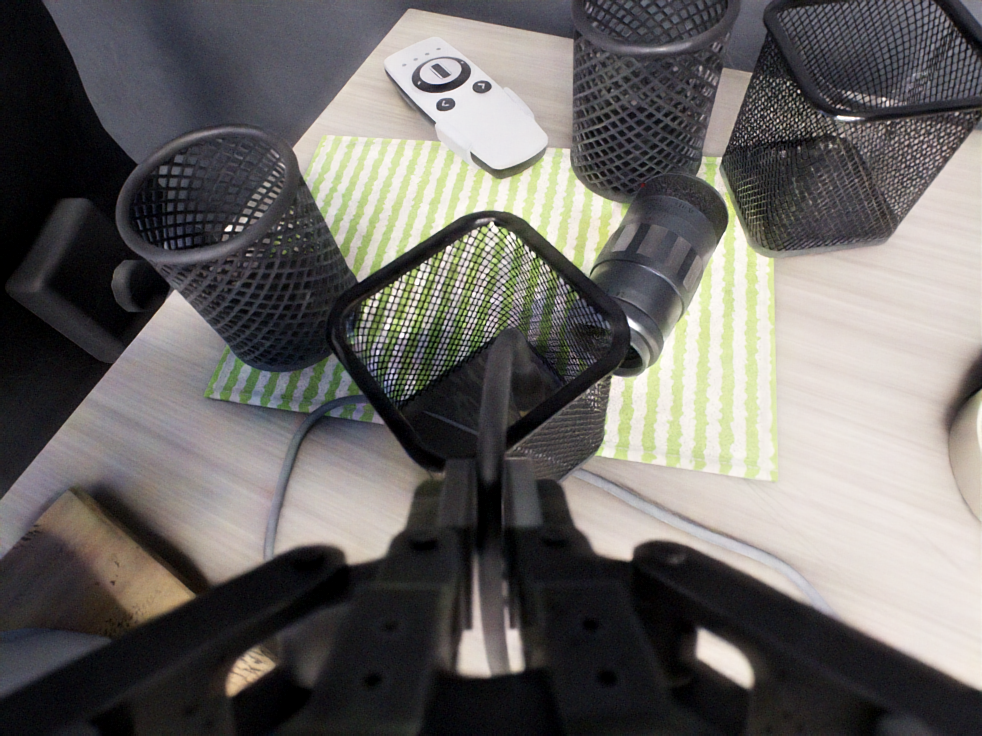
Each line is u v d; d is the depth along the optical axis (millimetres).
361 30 552
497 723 67
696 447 287
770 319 316
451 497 124
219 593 90
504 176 371
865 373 299
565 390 200
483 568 143
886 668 74
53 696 70
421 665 68
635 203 311
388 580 93
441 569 96
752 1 388
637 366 293
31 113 435
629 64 428
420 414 308
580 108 330
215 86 724
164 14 654
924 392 291
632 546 271
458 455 295
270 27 600
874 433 284
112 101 864
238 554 288
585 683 65
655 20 340
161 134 882
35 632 243
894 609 249
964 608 246
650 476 285
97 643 243
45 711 68
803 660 76
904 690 70
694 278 290
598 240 352
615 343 206
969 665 237
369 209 383
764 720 81
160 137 891
